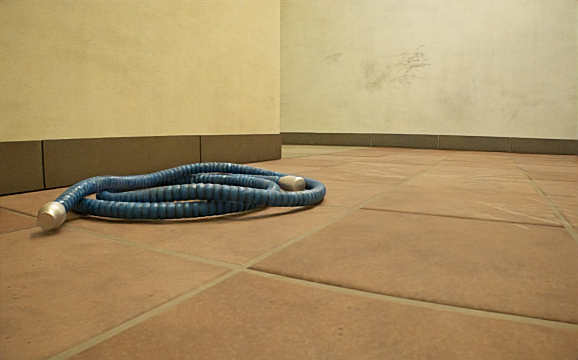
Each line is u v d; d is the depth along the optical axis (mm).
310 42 2108
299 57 2150
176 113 738
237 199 352
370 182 616
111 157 607
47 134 511
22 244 257
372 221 345
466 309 171
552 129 1589
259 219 358
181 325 155
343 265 231
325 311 170
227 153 880
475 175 725
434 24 1788
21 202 415
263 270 226
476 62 1717
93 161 577
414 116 1888
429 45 1812
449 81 1788
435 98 1829
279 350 138
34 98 489
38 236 279
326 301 181
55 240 271
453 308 173
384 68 1932
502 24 1639
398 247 266
